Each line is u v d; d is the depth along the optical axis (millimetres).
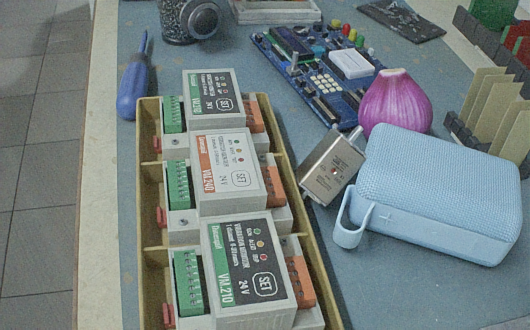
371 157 362
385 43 620
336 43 580
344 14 669
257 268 278
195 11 496
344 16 664
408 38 632
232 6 637
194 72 413
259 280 272
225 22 614
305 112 492
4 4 2506
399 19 665
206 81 404
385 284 354
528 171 446
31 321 1241
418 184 345
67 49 2204
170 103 411
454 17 690
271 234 297
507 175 360
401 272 363
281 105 496
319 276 325
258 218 305
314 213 396
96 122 453
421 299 347
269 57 539
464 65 605
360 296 345
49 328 1234
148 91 492
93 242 356
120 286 333
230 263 278
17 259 1372
